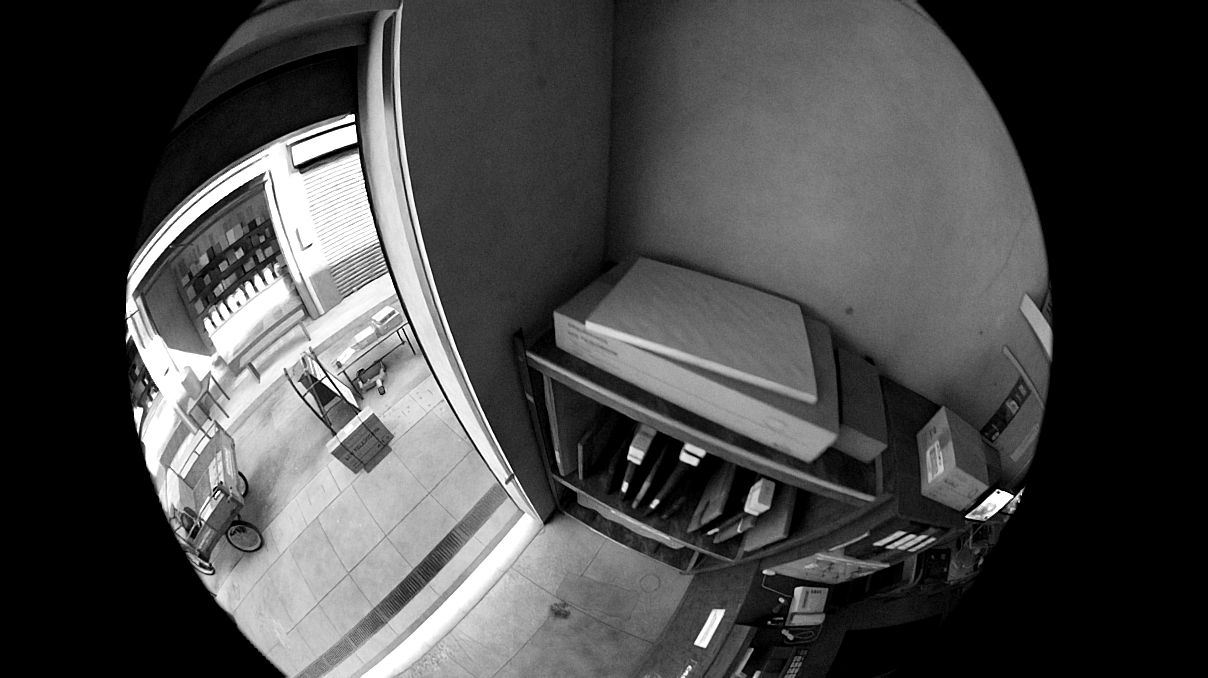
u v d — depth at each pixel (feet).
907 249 1.360
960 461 0.589
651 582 4.430
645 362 1.851
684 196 2.472
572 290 3.002
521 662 2.762
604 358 2.071
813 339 1.908
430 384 8.707
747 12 1.037
